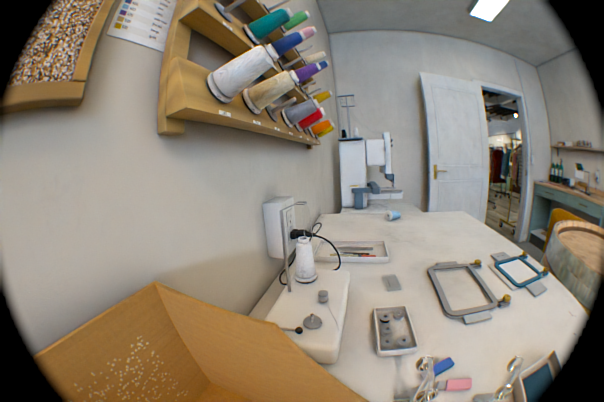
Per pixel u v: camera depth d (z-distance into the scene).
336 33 1.859
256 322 0.098
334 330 0.212
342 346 0.228
